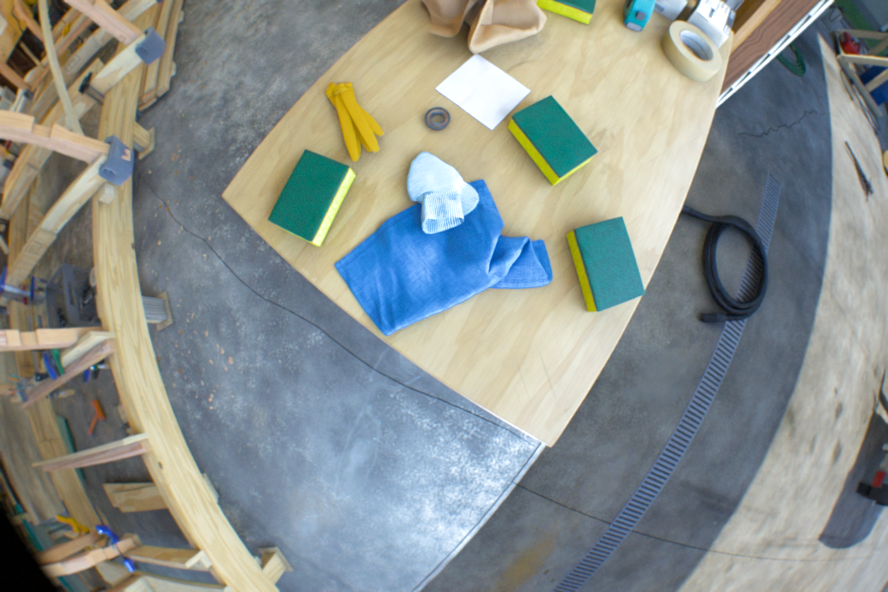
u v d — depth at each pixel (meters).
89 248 1.051
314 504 0.979
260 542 0.876
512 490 1.082
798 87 1.833
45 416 0.510
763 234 1.447
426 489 1.055
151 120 1.263
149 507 0.735
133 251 0.945
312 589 0.840
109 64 0.770
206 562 0.499
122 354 0.698
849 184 1.693
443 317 0.388
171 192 1.197
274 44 1.426
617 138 0.467
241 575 0.595
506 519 1.048
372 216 0.407
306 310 1.168
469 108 0.452
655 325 1.284
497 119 0.452
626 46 0.517
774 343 1.319
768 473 1.146
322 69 1.408
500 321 0.394
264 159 0.409
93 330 0.620
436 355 0.378
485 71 0.470
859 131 1.924
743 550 1.013
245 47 1.410
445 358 0.378
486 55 0.479
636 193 0.450
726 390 1.243
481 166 0.435
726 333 1.303
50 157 1.089
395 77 0.455
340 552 0.929
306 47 1.433
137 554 0.350
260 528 0.900
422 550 0.978
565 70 0.487
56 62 0.450
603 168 0.453
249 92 1.349
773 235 1.459
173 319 1.074
